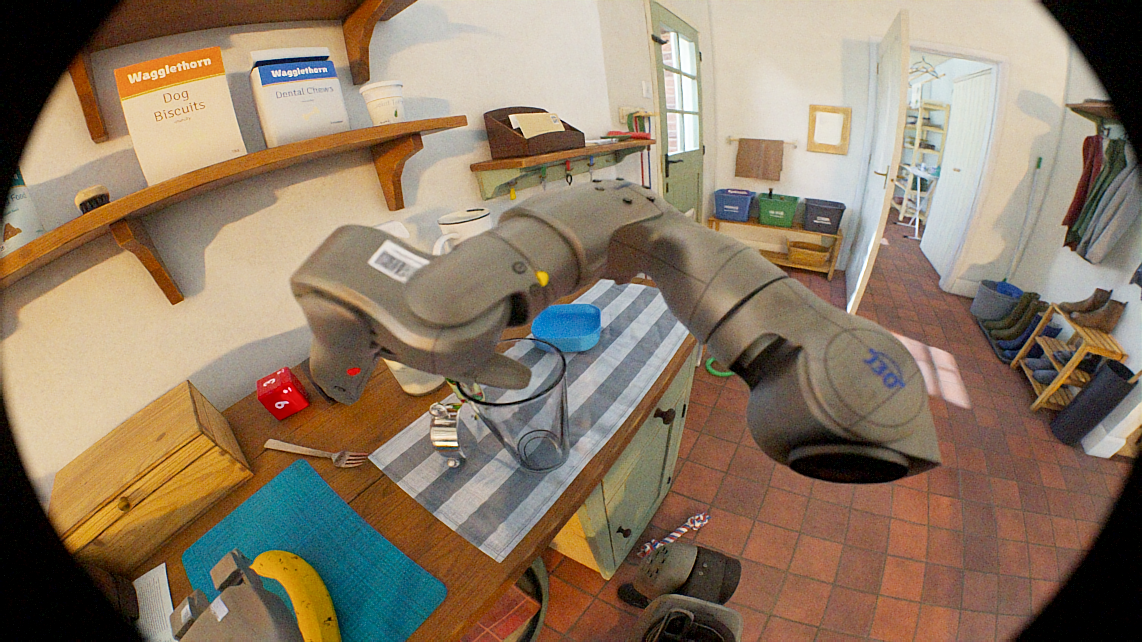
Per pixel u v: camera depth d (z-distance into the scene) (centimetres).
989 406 103.8
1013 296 138.3
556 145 79.5
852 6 128.8
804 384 12.6
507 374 20.7
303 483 30.9
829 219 209.6
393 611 19.1
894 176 130.5
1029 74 83.4
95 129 16.8
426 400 44.0
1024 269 143.1
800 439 12.9
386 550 24.5
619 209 19.7
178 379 36.4
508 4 65.9
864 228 188.7
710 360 166.3
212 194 36.2
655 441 59.9
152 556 17.1
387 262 13.7
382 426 39.8
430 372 15.6
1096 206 65.4
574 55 92.8
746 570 77.4
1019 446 80.1
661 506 103.3
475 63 67.1
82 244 20.1
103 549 12.0
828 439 11.6
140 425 24.8
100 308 24.8
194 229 35.4
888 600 54.7
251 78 29.3
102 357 25.4
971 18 86.8
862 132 180.8
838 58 158.5
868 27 132.9
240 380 46.0
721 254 17.6
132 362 29.7
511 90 79.0
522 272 15.5
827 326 13.8
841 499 91.2
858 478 13.1
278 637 8.8
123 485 16.6
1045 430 79.4
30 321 15.2
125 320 28.4
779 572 74.2
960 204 184.8
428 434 38.4
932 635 38.7
